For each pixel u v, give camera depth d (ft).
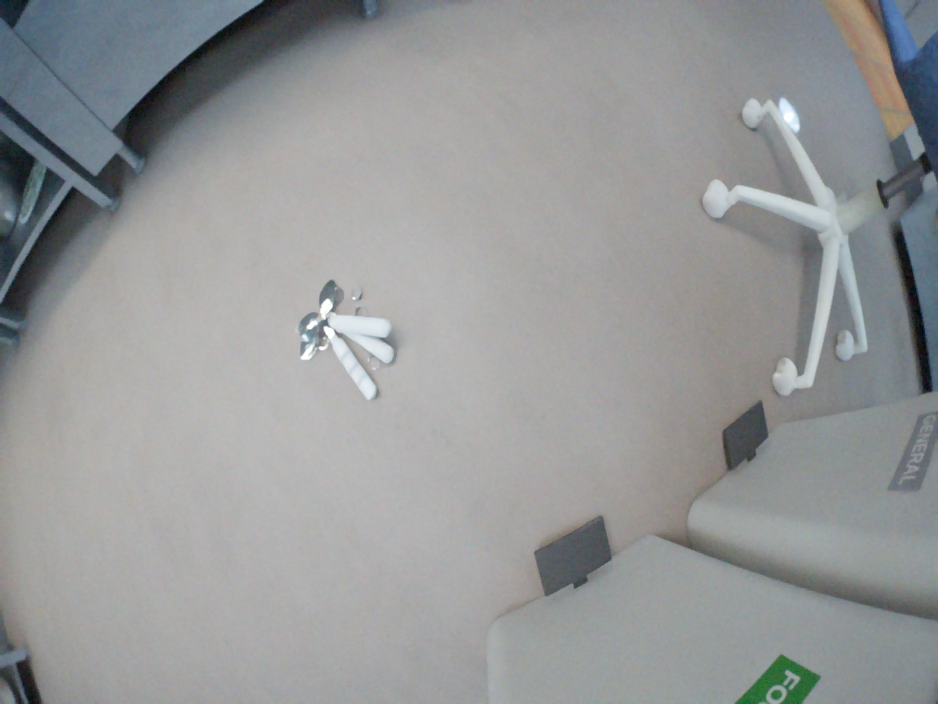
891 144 2.218
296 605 1.708
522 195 1.987
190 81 2.189
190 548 1.733
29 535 1.650
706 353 1.870
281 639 1.678
